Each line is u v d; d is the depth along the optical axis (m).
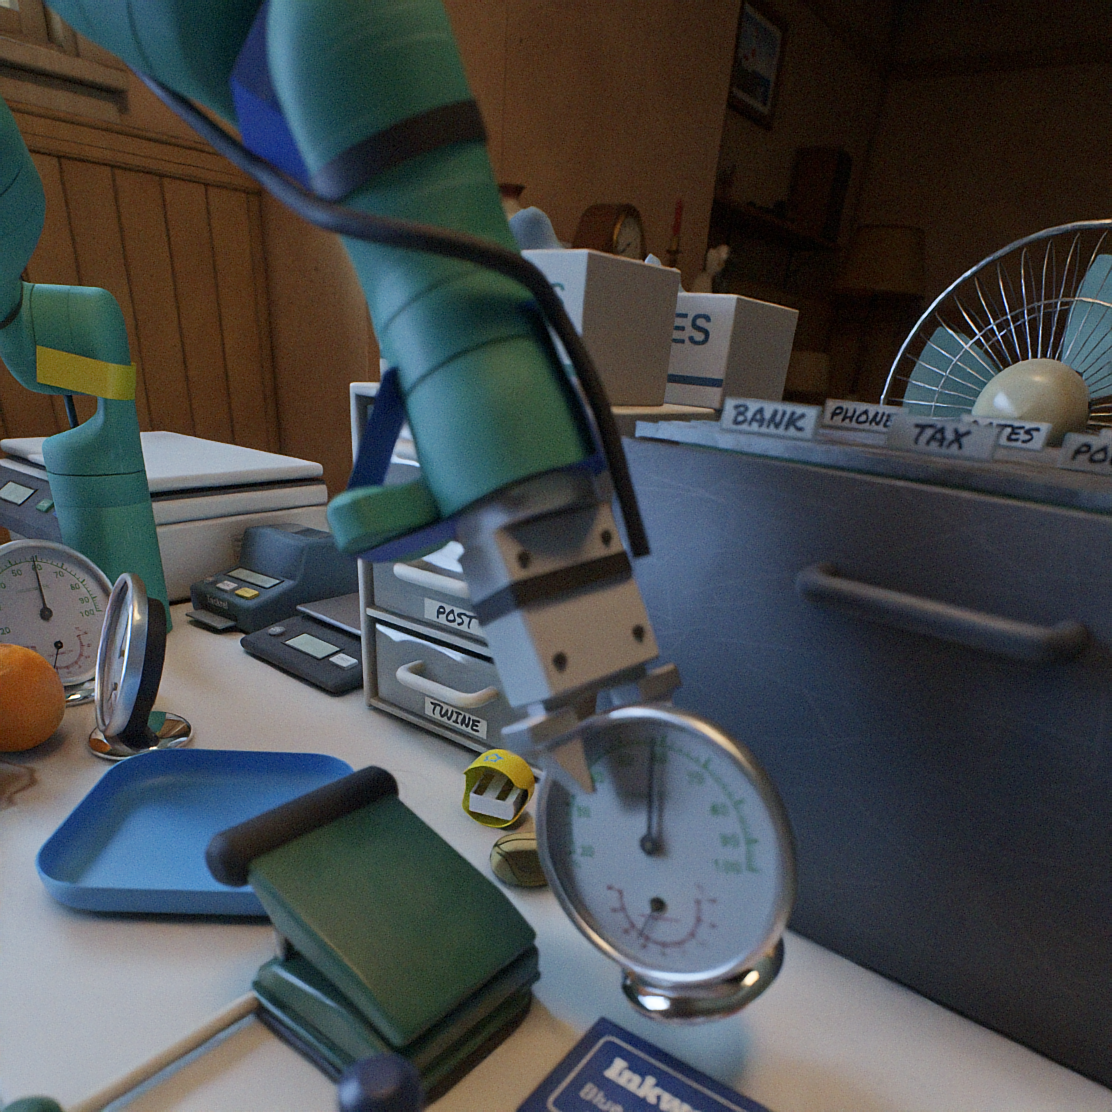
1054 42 3.103
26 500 0.933
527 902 0.483
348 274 1.545
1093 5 2.989
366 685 0.696
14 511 0.928
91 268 1.432
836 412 0.514
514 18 1.548
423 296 0.286
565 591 0.315
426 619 0.640
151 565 0.799
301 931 0.339
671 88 1.978
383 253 0.285
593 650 0.324
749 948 0.313
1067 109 3.159
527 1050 0.382
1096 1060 0.378
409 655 0.722
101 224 1.416
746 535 0.392
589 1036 0.373
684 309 0.555
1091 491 0.309
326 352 1.667
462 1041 0.362
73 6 0.293
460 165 0.275
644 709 0.315
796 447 0.378
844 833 0.422
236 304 1.667
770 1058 0.386
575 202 1.877
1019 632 0.300
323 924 0.339
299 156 0.315
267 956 0.426
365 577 0.645
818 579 0.345
